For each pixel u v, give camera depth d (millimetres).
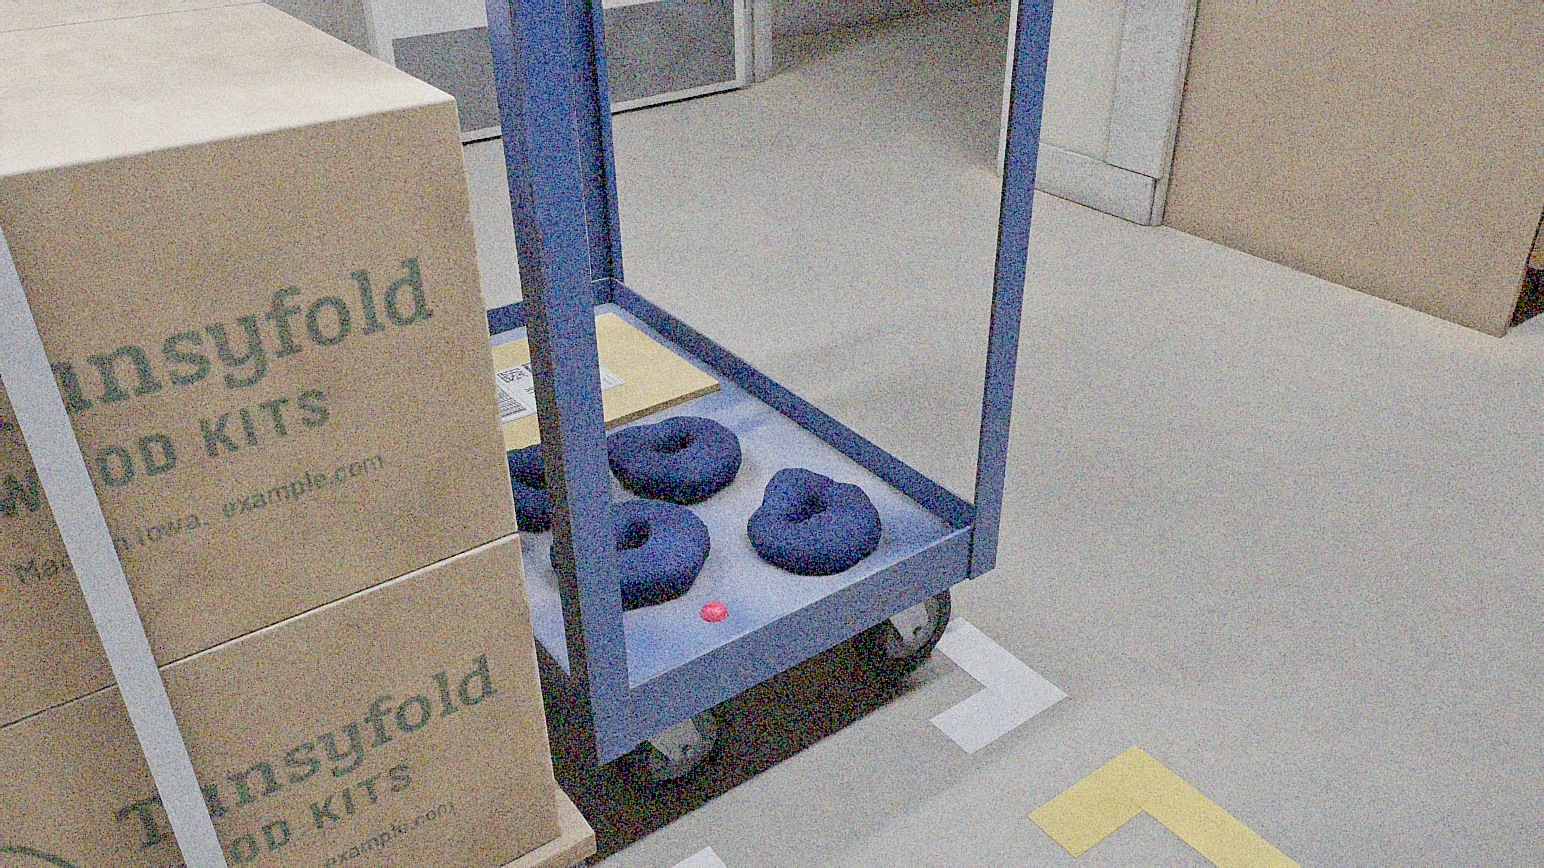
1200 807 885
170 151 451
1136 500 1249
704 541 895
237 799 585
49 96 518
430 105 503
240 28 644
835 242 1919
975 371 1514
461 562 606
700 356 1226
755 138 2445
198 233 469
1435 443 1343
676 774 892
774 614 862
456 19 2306
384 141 498
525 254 598
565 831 738
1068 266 1818
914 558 876
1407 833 862
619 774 873
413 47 2275
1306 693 991
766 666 824
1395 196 1635
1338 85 1653
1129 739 948
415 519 582
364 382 536
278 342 505
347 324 521
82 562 479
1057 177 2085
